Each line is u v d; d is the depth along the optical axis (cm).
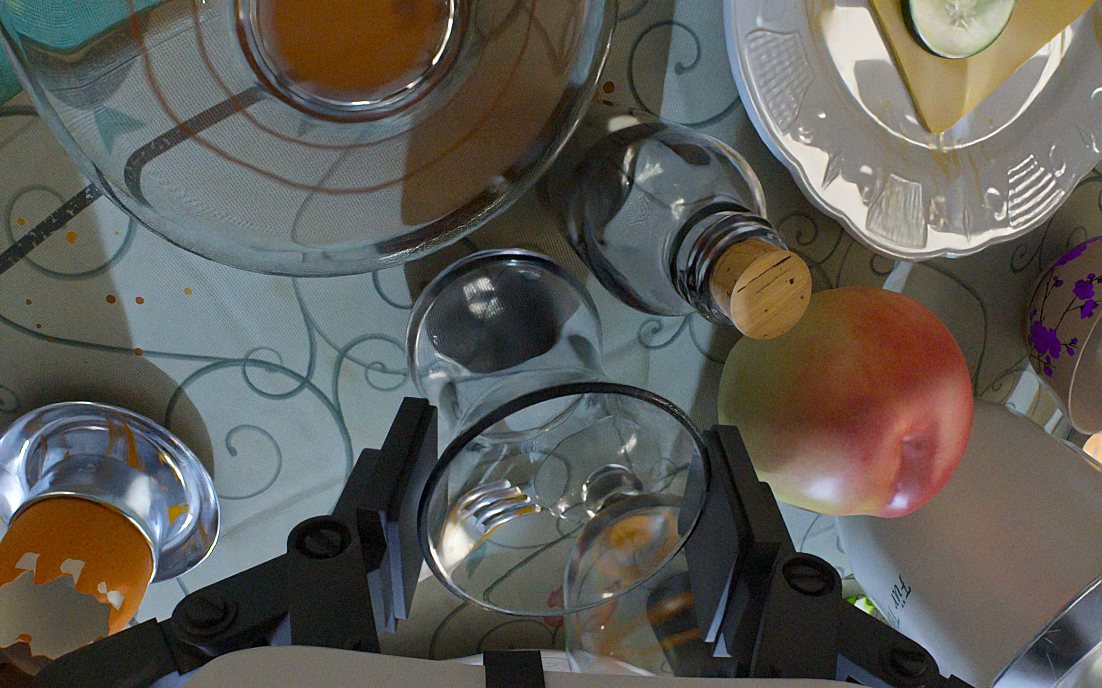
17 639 14.4
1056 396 23.9
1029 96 20.6
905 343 17.0
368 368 19.7
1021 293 26.1
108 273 16.1
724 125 18.9
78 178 14.7
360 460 12.7
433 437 13.6
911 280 23.8
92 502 15.8
